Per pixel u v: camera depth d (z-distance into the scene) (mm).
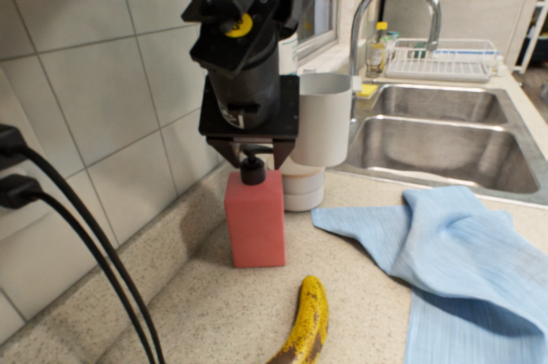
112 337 370
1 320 267
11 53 239
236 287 435
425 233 454
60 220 298
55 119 277
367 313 391
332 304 404
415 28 1725
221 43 219
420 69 1432
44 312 298
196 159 474
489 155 878
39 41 254
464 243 476
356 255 475
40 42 255
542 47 4548
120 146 345
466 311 384
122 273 245
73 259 318
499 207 557
